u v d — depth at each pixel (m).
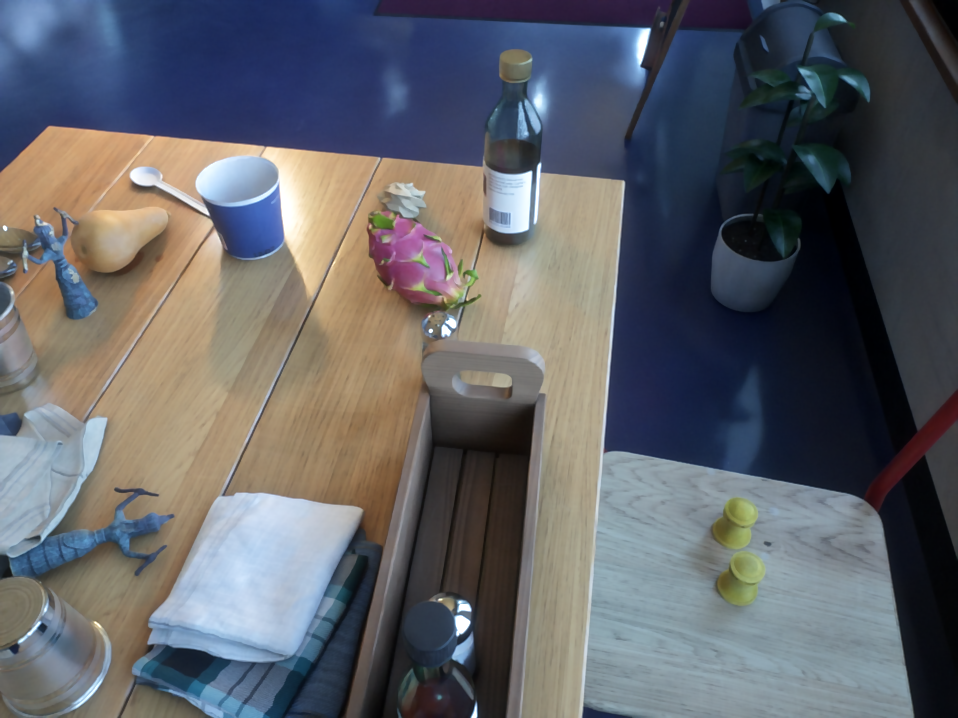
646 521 0.985
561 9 3.105
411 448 0.605
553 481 0.677
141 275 0.868
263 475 0.684
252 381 0.759
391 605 0.547
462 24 3.032
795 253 1.795
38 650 0.505
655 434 1.657
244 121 2.546
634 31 2.980
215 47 2.912
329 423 0.723
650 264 2.039
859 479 1.576
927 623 1.369
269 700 0.524
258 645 0.544
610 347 0.788
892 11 1.872
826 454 1.619
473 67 2.790
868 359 1.802
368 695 0.490
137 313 0.826
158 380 0.761
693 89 2.670
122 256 0.840
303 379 0.761
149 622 0.572
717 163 2.360
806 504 1.001
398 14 3.088
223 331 0.807
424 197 0.966
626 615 0.901
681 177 2.310
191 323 0.815
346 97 2.649
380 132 2.494
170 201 0.964
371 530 0.645
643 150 2.412
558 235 0.912
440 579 0.605
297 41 2.941
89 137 1.067
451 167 1.011
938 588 1.392
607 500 1.007
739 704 0.832
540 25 3.021
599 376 0.761
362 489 0.673
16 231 0.913
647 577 0.933
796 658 0.865
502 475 0.671
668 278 2.001
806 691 0.841
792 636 0.882
